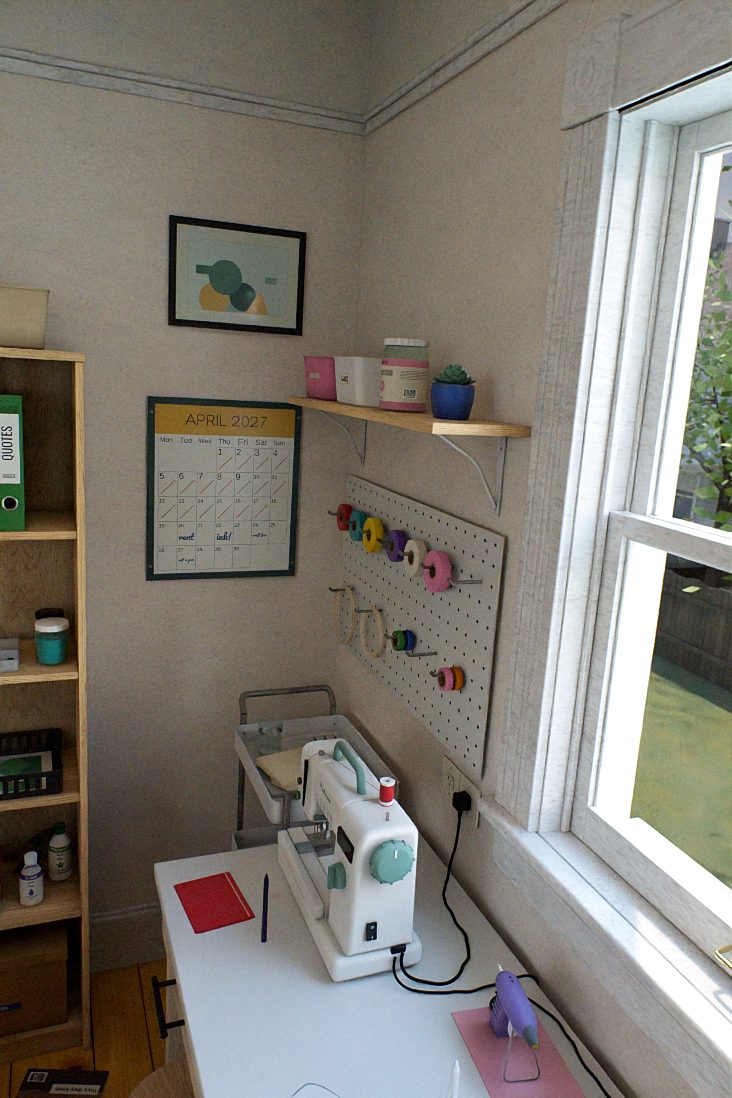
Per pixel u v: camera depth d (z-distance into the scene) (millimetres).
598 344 1292
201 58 2004
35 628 1935
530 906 1498
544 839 1451
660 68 1120
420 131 1876
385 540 2058
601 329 1288
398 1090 1198
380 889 1381
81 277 2011
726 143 1175
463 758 1686
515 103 1498
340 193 2199
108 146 1971
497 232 1565
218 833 2478
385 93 2063
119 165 1989
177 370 2142
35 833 2237
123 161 1990
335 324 2271
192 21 1979
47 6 1865
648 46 1142
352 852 1365
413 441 1942
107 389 2089
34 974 2060
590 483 1344
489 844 1636
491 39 1550
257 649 2395
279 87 2084
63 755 2172
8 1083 2025
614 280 1277
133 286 2059
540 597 1415
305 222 2181
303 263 2186
